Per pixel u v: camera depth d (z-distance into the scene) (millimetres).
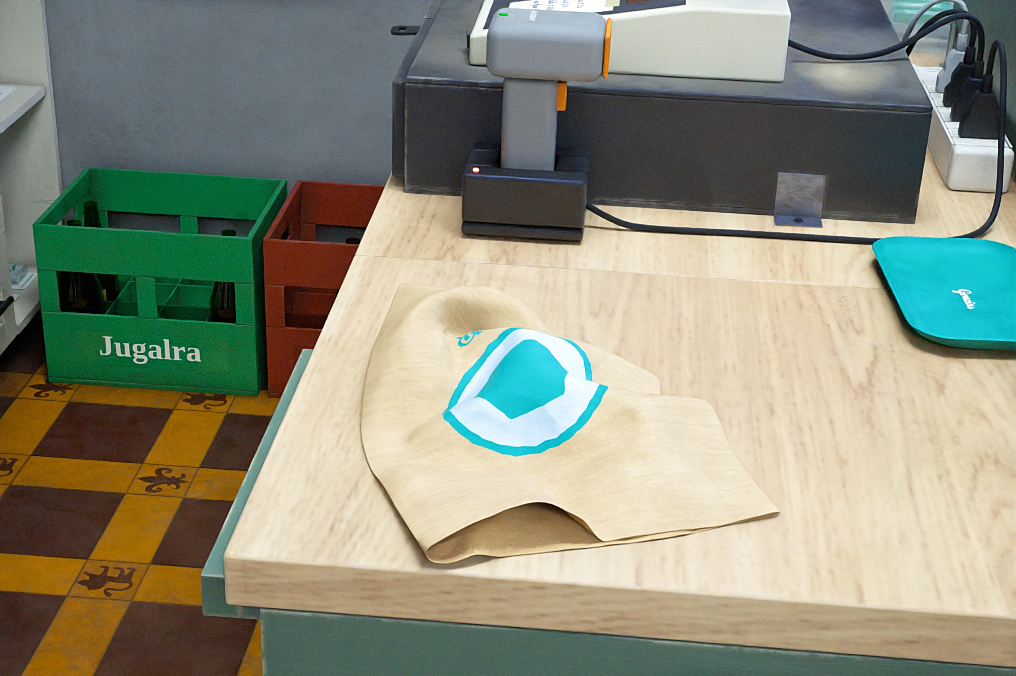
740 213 1387
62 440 2883
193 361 3031
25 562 2539
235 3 3073
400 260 1273
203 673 2304
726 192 1379
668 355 1137
